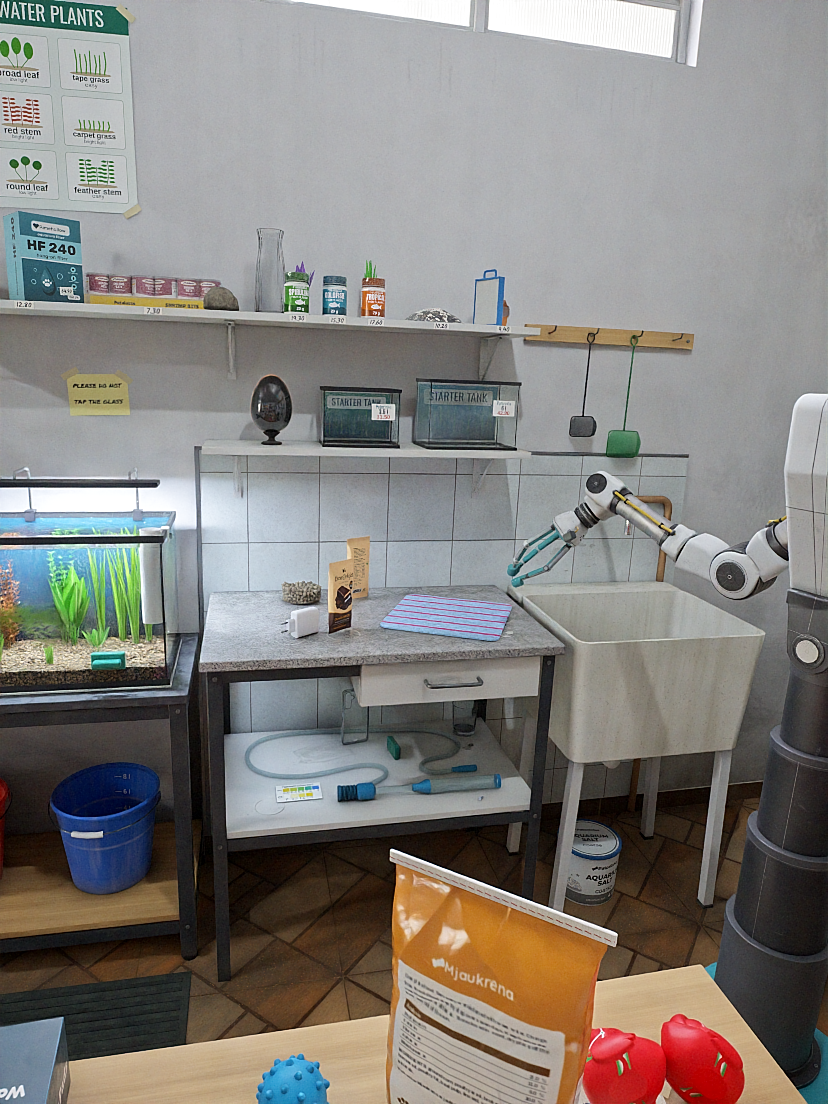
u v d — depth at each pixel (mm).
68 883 1892
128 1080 712
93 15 1675
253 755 2031
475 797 1868
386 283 1963
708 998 837
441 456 1878
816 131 2123
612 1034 739
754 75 2044
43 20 1656
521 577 1741
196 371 1912
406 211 1931
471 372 2071
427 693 1705
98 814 2011
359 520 2096
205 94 1765
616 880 2198
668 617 2253
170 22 1713
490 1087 575
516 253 2019
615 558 2305
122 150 1754
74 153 1733
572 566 2279
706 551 1399
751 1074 743
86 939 1761
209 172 1808
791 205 2161
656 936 1976
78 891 1865
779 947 1100
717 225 2126
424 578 2181
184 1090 705
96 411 1881
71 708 1615
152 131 1760
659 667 1819
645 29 2016
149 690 1680
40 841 2054
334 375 1991
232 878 2143
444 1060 593
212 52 1747
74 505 1925
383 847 2314
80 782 1968
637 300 2127
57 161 1730
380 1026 786
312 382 1983
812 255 2214
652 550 2327
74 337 1830
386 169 1895
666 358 2190
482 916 584
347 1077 726
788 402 2316
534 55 1906
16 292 1633
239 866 2197
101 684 1665
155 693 1666
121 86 1721
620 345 2148
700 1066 686
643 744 1881
